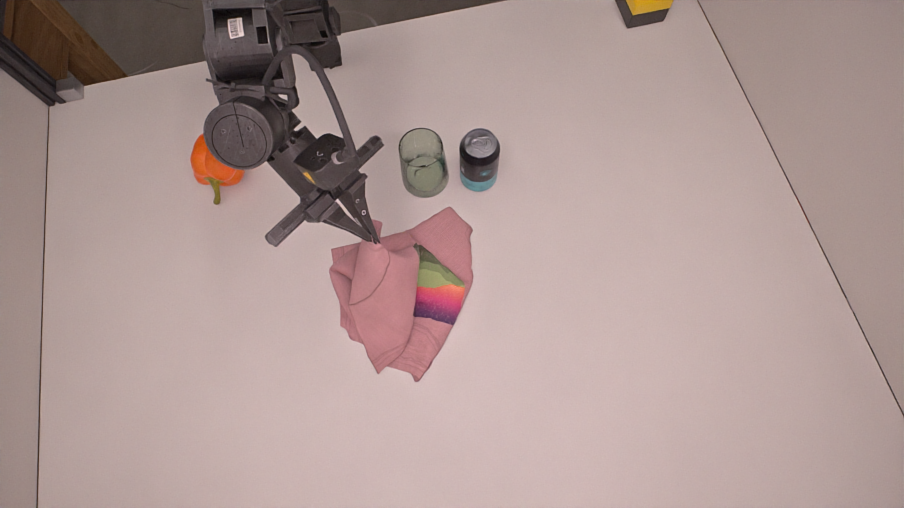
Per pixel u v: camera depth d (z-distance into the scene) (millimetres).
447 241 772
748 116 854
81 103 885
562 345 736
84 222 811
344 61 904
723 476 676
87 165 845
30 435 693
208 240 797
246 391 722
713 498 668
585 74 887
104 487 684
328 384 723
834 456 681
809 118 744
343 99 878
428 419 706
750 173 820
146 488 683
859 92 655
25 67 801
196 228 804
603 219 798
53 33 1037
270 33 500
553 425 700
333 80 891
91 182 834
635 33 914
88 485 685
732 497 667
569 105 867
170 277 779
